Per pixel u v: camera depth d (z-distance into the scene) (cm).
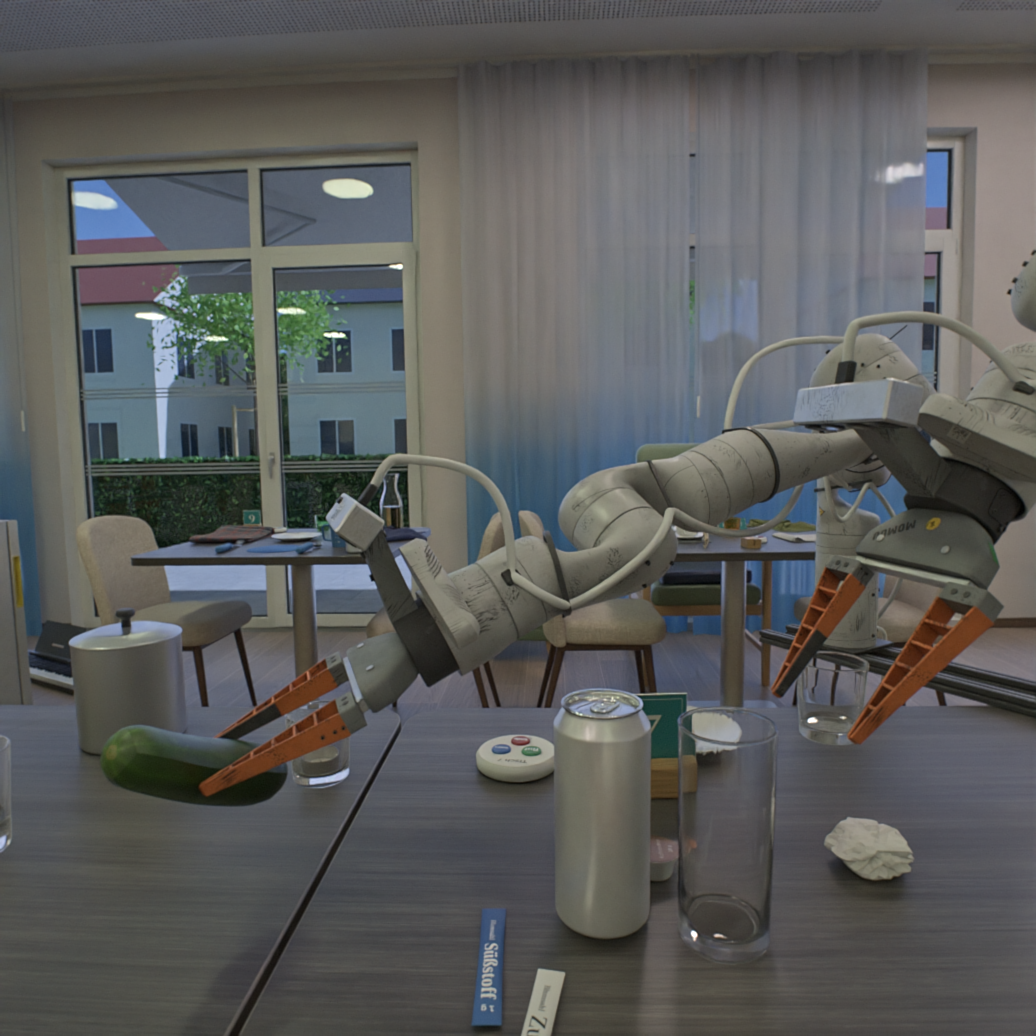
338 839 60.9
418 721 86.8
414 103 403.8
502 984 43.1
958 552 43.5
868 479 102.8
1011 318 400.7
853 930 47.2
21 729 85.2
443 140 405.0
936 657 41.3
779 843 58.2
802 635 52.1
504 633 53.3
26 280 422.6
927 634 43.2
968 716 84.8
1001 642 384.7
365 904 51.1
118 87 408.2
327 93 405.2
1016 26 360.9
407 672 50.7
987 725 81.9
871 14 352.3
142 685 78.0
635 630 253.9
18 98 411.2
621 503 56.5
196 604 294.0
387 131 405.8
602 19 356.4
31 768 74.2
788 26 363.0
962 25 360.8
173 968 44.6
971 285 402.0
